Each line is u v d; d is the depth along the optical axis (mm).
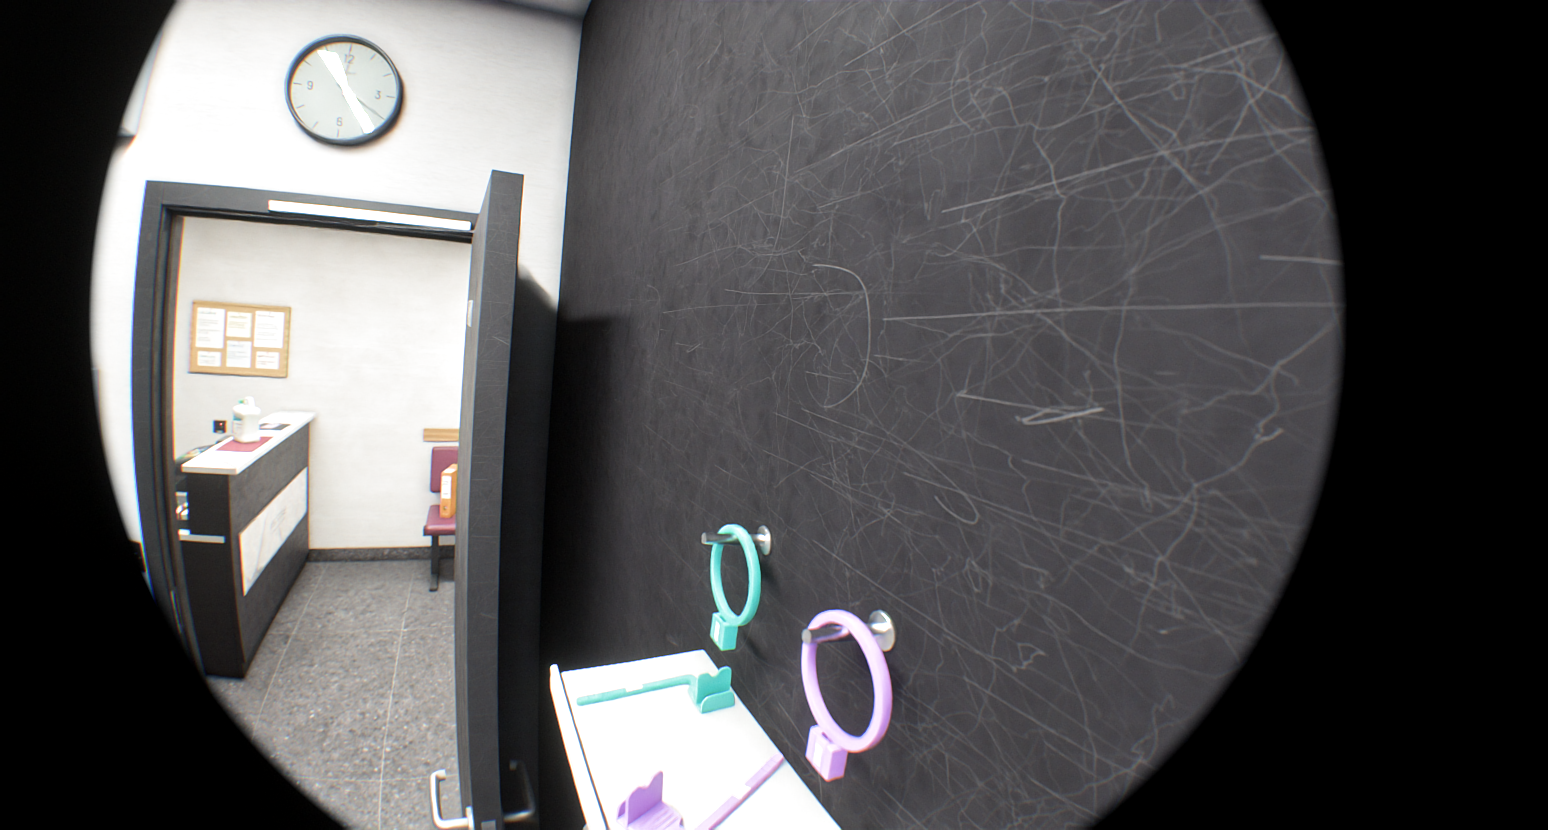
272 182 1273
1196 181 173
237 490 2261
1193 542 165
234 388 3296
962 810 233
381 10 1363
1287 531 136
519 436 1549
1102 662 188
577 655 1060
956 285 275
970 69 272
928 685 266
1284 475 140
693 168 633
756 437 453
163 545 1154
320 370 3529
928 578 275
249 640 2262
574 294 1331
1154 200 187
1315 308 136
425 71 1419
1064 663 202
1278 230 148
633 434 784
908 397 300
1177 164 179
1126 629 182
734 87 543
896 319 313
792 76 439
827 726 290
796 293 412
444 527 3393
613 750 371
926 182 298
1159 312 184
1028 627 220
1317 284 135
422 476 3816
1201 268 171
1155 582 175
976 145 267
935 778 252
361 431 3644
